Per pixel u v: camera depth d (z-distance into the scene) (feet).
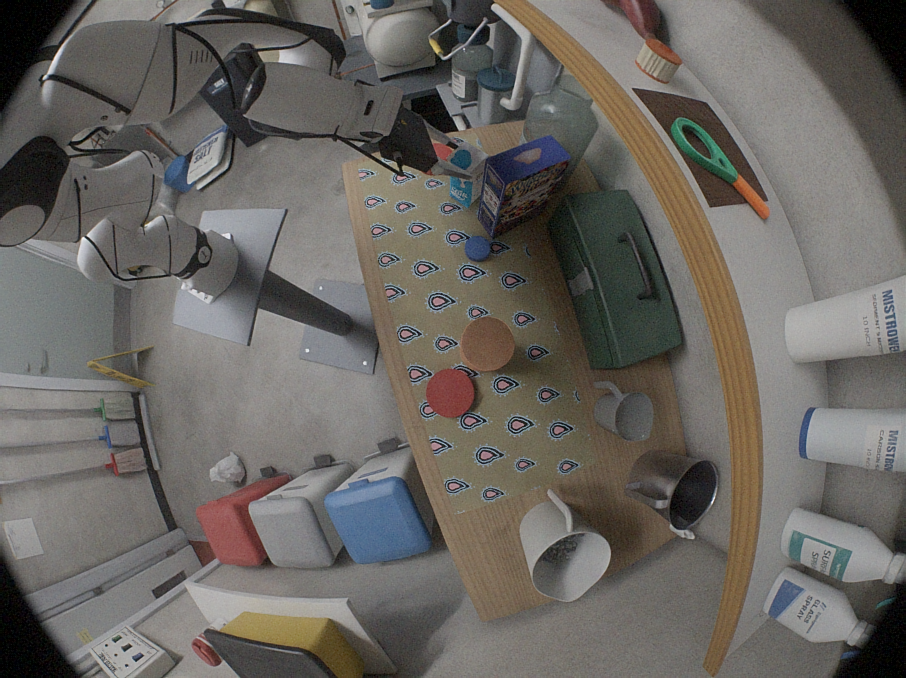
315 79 0.743
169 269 1.280
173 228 1.184
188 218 5.183
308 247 5.053
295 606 1.261
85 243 0.598
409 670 1.227
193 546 4.133
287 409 4.680
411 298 1.920
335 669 0.902
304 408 4.690
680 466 1.342
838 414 0.385
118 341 4.235
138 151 0.700
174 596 1.592
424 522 2.886
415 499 3.041
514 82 2.042
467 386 1.798
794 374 0.574
